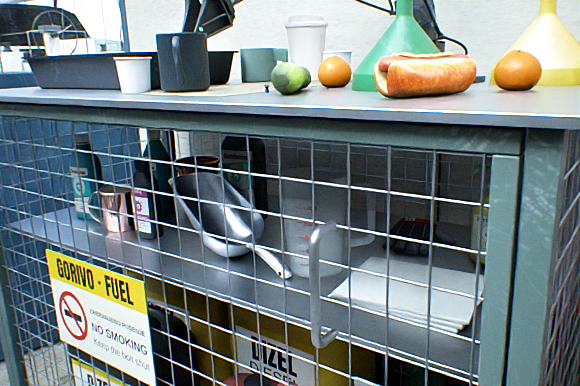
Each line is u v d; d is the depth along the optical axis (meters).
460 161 1.146
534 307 0.482
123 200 1.097
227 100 0.660
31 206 1.703
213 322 1.277
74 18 12.425
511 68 0.662
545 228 0.460
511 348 0.505
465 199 1.159
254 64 1.143
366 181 1.217
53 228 1.157
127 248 1.018
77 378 1.193
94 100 0.775
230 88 0.922
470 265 0.888
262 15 1.366
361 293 0.755
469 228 1.075
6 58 9.621
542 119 0.423
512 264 0.490
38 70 1.120
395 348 0.643
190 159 1.384
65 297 1.004
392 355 0.604
